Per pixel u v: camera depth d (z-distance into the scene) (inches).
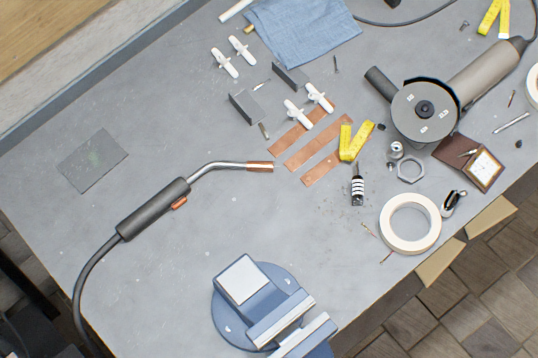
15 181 78.06
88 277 75.33
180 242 76.09
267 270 74.33
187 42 81.74
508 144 78.11
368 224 76.21
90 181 77.70
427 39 81.34
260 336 67.58
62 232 76.57
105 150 78.53
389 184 77.24
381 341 108.06
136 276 75.28
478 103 79.34
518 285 109.70
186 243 76.06
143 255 75.82
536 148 77.95
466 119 78.90
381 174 77.53
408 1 82.57
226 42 81.65
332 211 76.60
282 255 75.57
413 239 75.73
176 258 75.68
